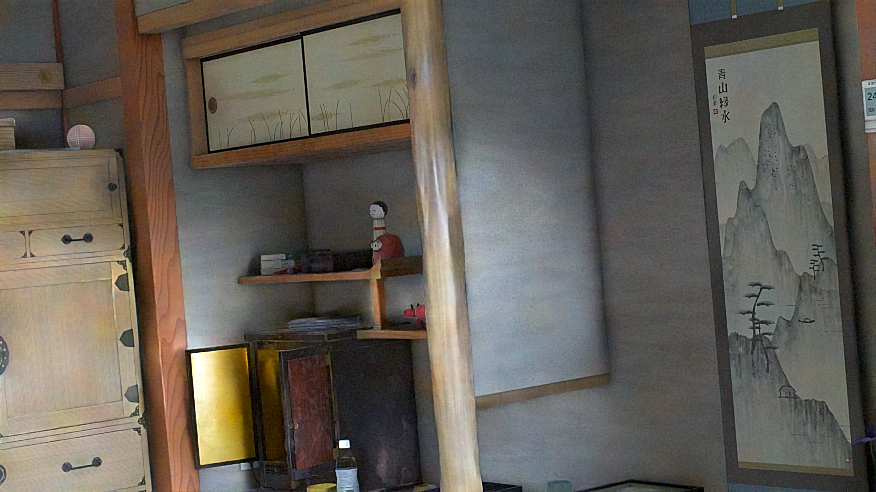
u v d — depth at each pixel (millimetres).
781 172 4124
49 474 5121
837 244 4009
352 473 4975
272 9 5046
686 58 4362
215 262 5489
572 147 4602
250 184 5590
